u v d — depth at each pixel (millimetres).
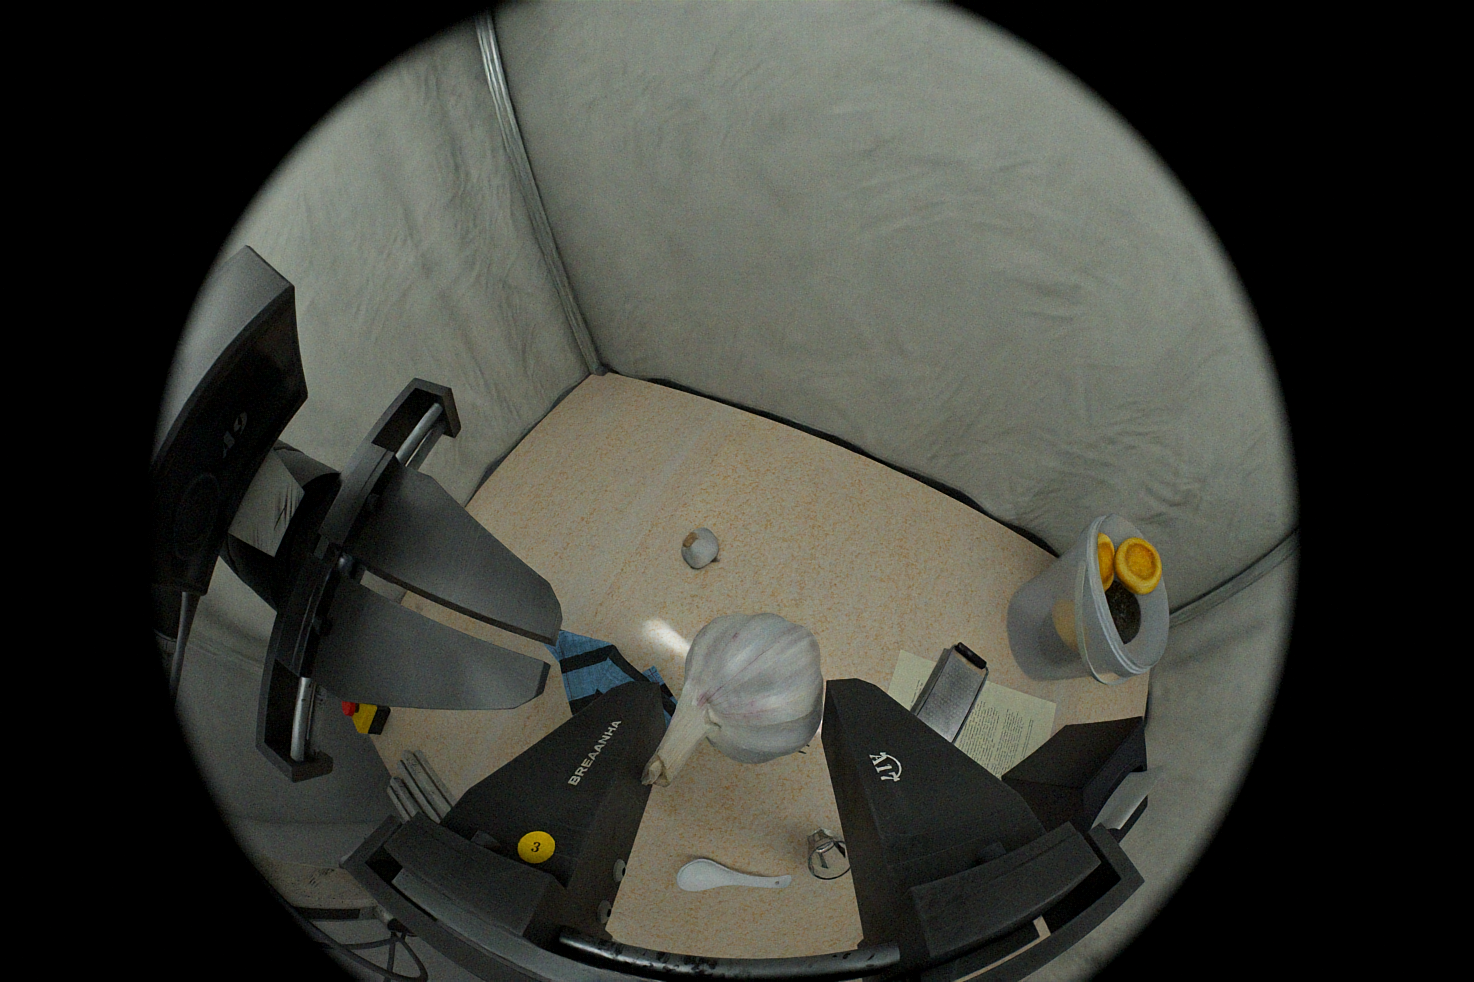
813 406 497
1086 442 243
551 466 547
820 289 327
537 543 473
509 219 319
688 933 209
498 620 75
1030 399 276
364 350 242
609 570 443
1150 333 98
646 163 248
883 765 58
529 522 494
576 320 541
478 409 479
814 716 94
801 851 261
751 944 196
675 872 256
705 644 106
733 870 256
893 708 77
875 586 404
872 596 398
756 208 265
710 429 551
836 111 129
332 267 127
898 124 117
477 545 80
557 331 544
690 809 296
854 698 85
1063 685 295
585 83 127
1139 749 119
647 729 85
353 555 59
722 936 205
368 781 373
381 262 192
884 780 54
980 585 386
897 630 374
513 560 84
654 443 547
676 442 543
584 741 71
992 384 294
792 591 411
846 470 492
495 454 562
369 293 206
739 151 205
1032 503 367
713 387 571
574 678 374
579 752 67
